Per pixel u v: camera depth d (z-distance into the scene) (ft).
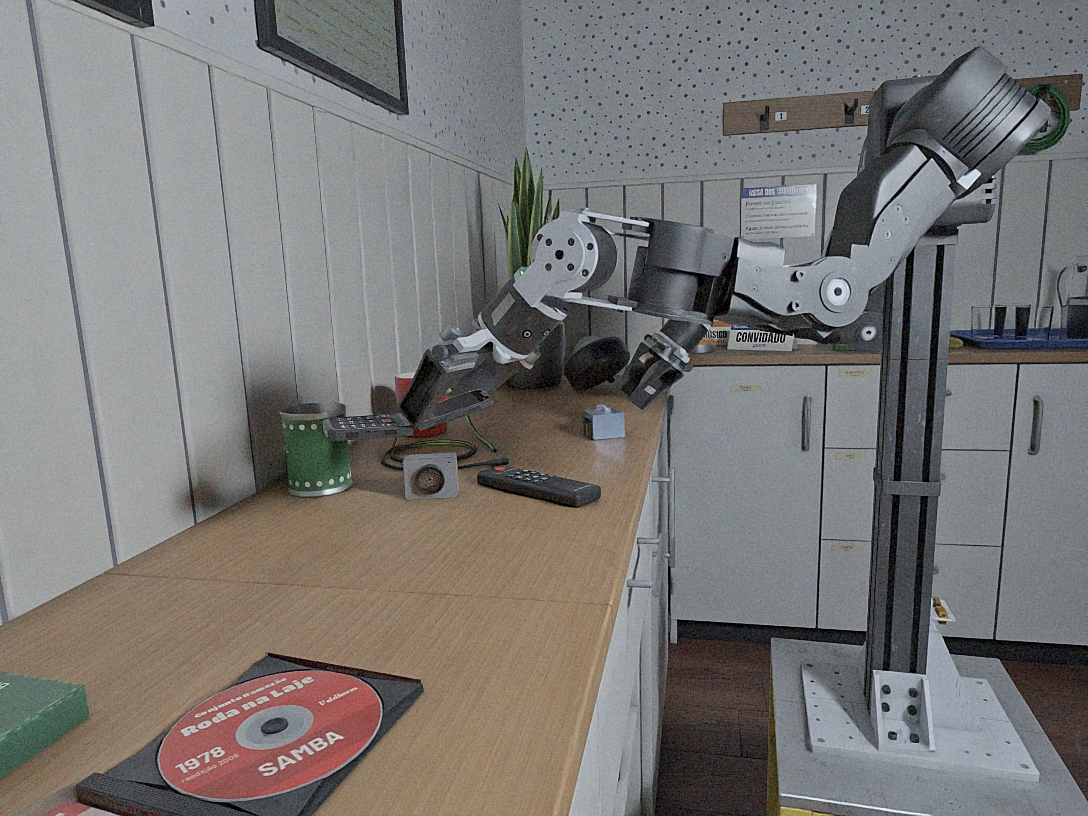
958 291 7.023
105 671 1.647
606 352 4.824
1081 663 6.280
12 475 1.951
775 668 3.546
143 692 1.557
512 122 7.092
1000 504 6.004
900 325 2.761
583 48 7.313
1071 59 6.488
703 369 6.292
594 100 7.385
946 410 5.952
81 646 1.765
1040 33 6.499
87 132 2.183
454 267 5.445
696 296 2.088
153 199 2.470
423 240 4.819
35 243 2.015
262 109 3.048
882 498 2.897
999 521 6.031
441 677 1.572
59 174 2.102
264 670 1.585
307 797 1.195
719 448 6.393
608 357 4.819
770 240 7.284
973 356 5.801
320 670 1.594
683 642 6.913
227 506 2.836
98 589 2.090
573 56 7.347
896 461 2.885
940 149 2.100
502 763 1.292
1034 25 6.496
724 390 6.289
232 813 1.148
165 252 2.508
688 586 6.694
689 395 6.359
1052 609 6.075
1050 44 6.499
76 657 1.713
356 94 3.895
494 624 1.798
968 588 6.185
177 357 2.575
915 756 2.840
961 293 7.021
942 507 6.103
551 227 1.926
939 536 6.153
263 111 3.055
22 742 1.337
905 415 2.816
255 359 3.009
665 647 5.614
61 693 1.431
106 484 2.276
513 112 7.127
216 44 2.772
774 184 7.178
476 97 5.959
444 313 5.220
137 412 2.382
